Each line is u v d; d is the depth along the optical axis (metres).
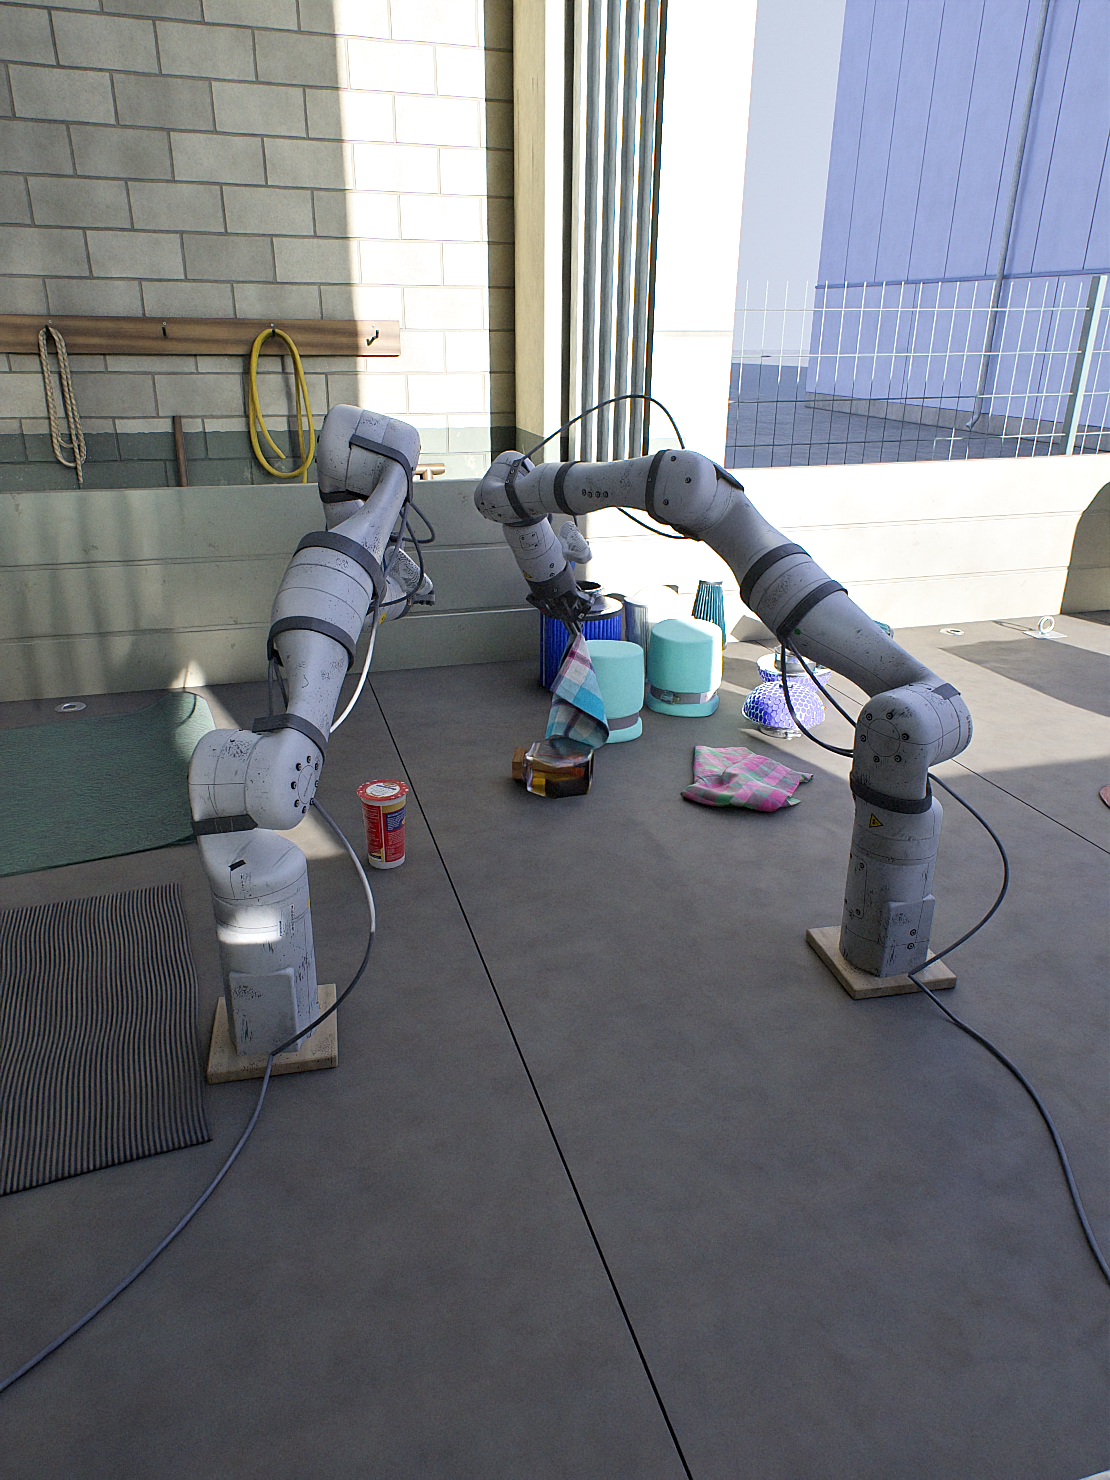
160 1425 0.725
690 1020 1.135
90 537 1.994
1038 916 1.341
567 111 2.838
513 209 3.210
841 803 1.647
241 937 1.009
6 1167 0.934
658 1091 1.031
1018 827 1.575
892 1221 0.888
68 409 2.994
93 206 2.905
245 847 1.008
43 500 1.949
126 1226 0.879
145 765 1.754
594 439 3.154
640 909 1.347
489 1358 0.769
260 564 2.100
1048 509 2.596
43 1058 1.065
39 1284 0.828
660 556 2.343
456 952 1.253
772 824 1.577
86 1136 0.968
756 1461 0.704
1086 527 2.648
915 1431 0.725
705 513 1.302
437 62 3.018
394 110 3.028
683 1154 0.954
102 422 3.096
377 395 3.286
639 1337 0.786
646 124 2.877
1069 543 2.651
